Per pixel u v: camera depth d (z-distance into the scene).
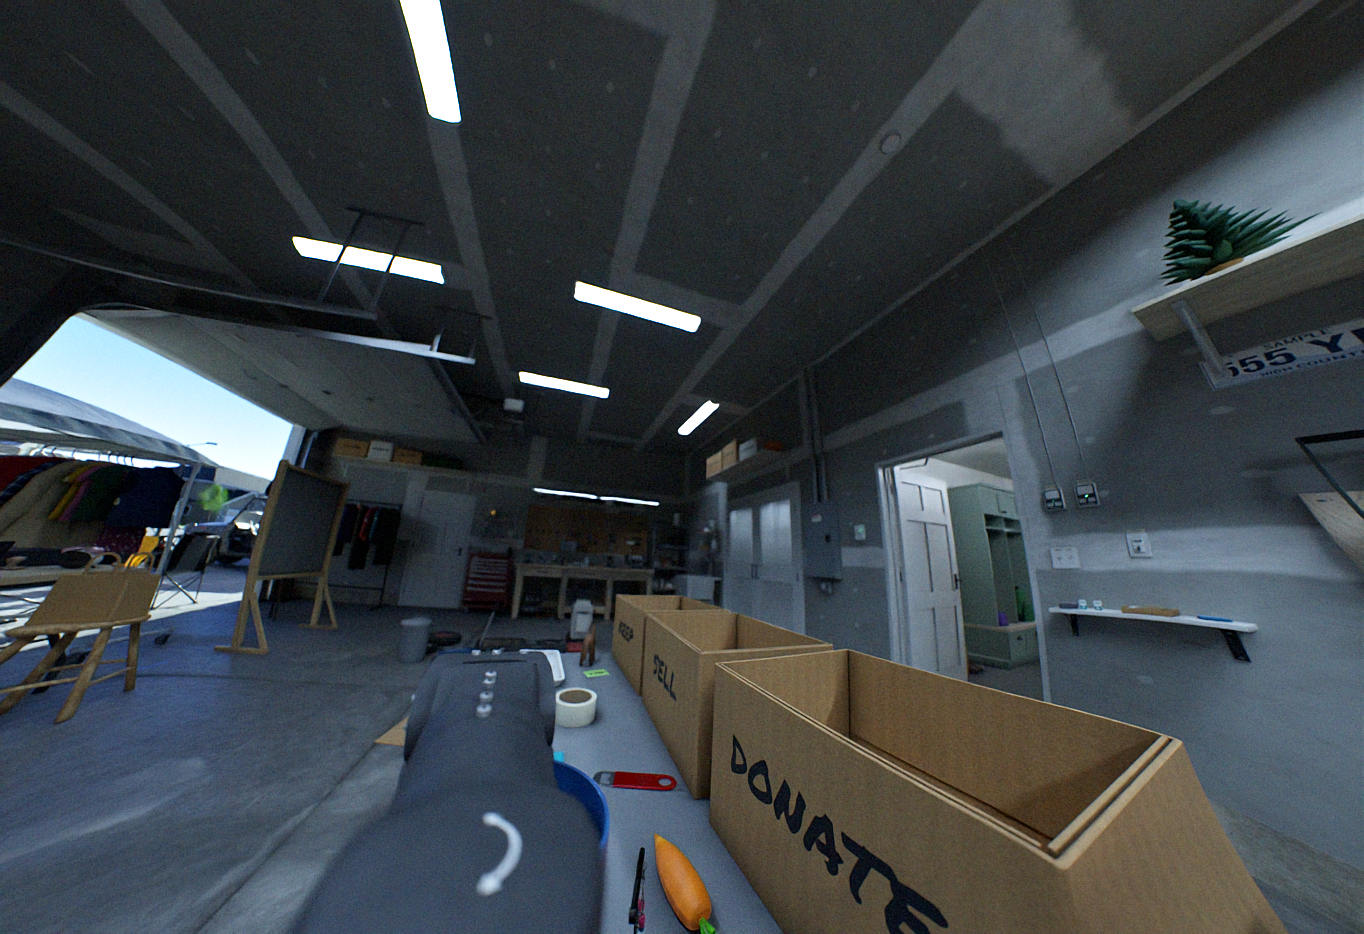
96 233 2.013
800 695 0.503
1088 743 0.261
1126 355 1.286
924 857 0.176
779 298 2.645
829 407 3.264
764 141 1.558
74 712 1.269
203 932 0.645
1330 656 0.858
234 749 1.186
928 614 2.468
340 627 3.303
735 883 0.318
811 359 3.431
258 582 3.851
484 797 0.078
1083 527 1.393
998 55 1.109
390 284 2.603
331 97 1.333
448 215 2.015
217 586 4.228
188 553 3.069
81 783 0.979
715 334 3.153
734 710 0.406
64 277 1.924
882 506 2.561
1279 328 0.965
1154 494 1.169
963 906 0.152
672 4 1.079
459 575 5.276
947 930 0.156
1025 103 1.231
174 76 1.271
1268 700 0.911
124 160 1.584
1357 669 0.838
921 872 0.175
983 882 0.147
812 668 0.522
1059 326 1.547
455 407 3.892
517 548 5.670
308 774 1.143
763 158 1.641
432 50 1.168
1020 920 0.133
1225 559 0.992
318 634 2.949
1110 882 0.135
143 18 1.149
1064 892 0.123
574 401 4.742
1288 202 0.992
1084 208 1.438
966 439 2.003
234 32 1.144
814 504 3.165
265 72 1.241
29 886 0.747
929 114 1.335
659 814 0.427
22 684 1.311
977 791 0.336
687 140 1.583
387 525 4.677
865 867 0.209
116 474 1.983
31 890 0.740
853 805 0.232
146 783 0.978
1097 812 0.154
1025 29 1.044
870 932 0.193
